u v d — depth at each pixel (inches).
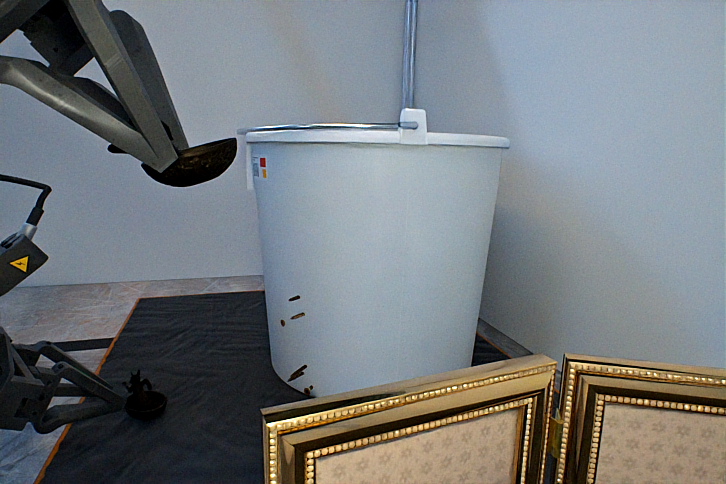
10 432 17.30
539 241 24.45
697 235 16.23
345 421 6.37
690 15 16.21
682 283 16.82
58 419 14.95
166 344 25.27
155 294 33.93
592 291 21.00
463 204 18.28
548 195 23.65
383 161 16.81
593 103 20.58
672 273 17.19
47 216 34.51
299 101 38.03
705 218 15.94
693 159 16.28
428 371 19.59
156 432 17.46
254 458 16.12
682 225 16.75
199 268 38.31
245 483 14.90
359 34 38.37
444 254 18.40
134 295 33.59
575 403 8.05
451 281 18.97
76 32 9.01
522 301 26.04
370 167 16.87
